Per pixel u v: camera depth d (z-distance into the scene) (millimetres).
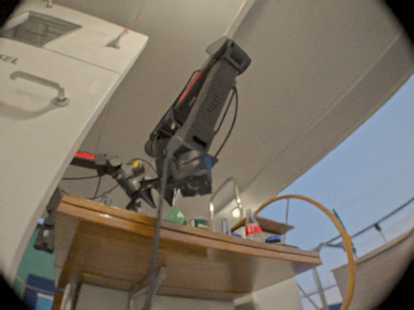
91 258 492
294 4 1257
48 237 519
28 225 301
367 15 1273
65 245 439
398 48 1419
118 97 1677
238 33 1385
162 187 243
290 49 1464
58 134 447
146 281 584
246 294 813
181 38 1395
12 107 436
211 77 450
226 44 451
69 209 355
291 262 559
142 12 1269
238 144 2077
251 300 829
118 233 395
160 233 417
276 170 2369
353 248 2332
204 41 1415
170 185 558
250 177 2436
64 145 435
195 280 634
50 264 5685
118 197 2609
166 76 1577
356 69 1565
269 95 1719
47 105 492
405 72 1561
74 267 547
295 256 568
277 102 1767
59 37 756
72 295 621
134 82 1597
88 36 882
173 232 434
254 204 2834
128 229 389
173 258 492
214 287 707
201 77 535
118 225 384
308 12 1289
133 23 1276
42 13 866
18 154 369
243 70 488
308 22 1333
